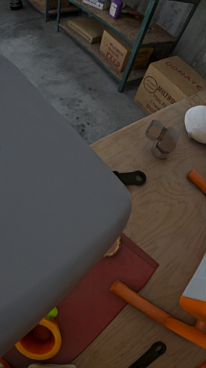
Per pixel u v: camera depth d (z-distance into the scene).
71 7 1.981
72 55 1.728
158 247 0.275
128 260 0.256
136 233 0.277
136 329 0.223
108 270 0.247
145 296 0.244
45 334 0.189
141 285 0.245
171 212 0.301
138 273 0.250
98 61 1.625
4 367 0.149
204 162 0.354
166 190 0.314
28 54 1.633
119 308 0.230
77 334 0.206
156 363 0.204
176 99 1.270
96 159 0.051
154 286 0.252
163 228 0.288
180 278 0.263
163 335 0.224
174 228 0.292
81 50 1.786
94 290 0.234
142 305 0.223
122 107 1.574
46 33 1.824
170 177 0.324
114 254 0.240
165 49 1.753
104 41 1.513
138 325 0.226
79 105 1.494
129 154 0.324
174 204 0.307
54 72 1.590
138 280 0.246
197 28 1.344
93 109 1.505
